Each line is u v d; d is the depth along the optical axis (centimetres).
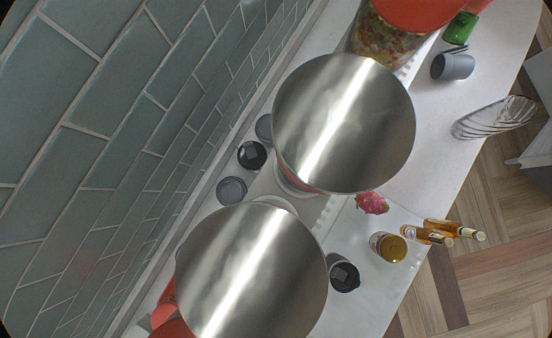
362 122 21.2
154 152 44.3
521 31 90.6
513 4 91.7
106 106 29.2
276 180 57.4
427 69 89.1
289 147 21.1
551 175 136.4
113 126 31.9
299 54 89.6
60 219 32.1
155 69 33.3
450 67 80.8
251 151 71.3
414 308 163.5
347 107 21.4
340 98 21.4
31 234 29.0
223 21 41.5
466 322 162.5
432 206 84.3
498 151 173.6
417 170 85.5
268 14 55.8
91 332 61.3
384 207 74.7
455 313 163.1
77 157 29.3
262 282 20.0
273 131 21.2
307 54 89.6
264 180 57.7
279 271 20.1
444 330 162.0
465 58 80.7
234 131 76.7
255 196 57.4
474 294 164.2
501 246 167.3
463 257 166.6
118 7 24.0
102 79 26.8
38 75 20.8
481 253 166.8
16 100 20.2
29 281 32.6
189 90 43.7
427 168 85.6
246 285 19.9
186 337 24.1
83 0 20.8
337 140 21.1
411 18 29.4
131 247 56.5
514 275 165.4
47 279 35.8
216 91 53.4
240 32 48.7
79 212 34.6
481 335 161.6
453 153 86.1
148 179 47.2
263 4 51.2
